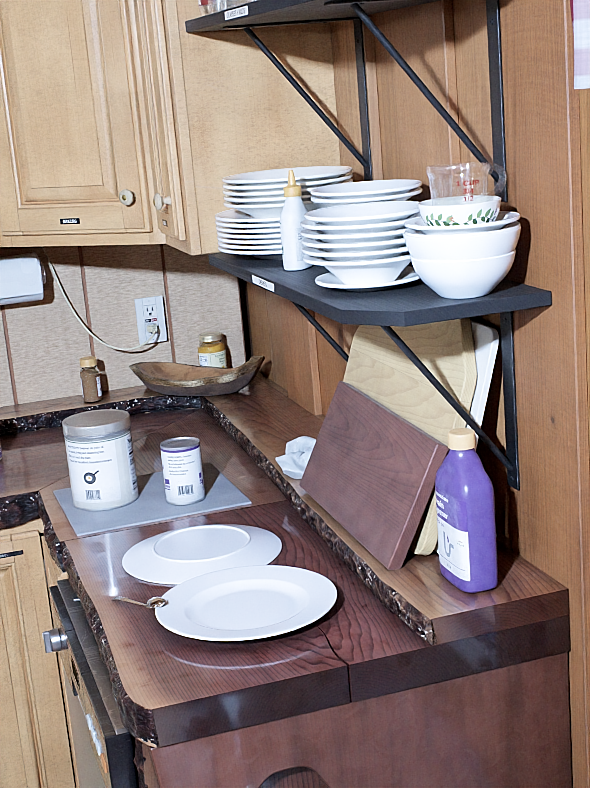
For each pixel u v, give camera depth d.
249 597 1.942
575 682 1.824
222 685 1.683
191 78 2.300
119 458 2.407
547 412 1.779
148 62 2.380
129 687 1.699
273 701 1.687
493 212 1.678
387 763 1.767
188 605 1.914
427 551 1.938
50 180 2.639
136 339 3.221
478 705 1.794
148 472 2.644
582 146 1.617
